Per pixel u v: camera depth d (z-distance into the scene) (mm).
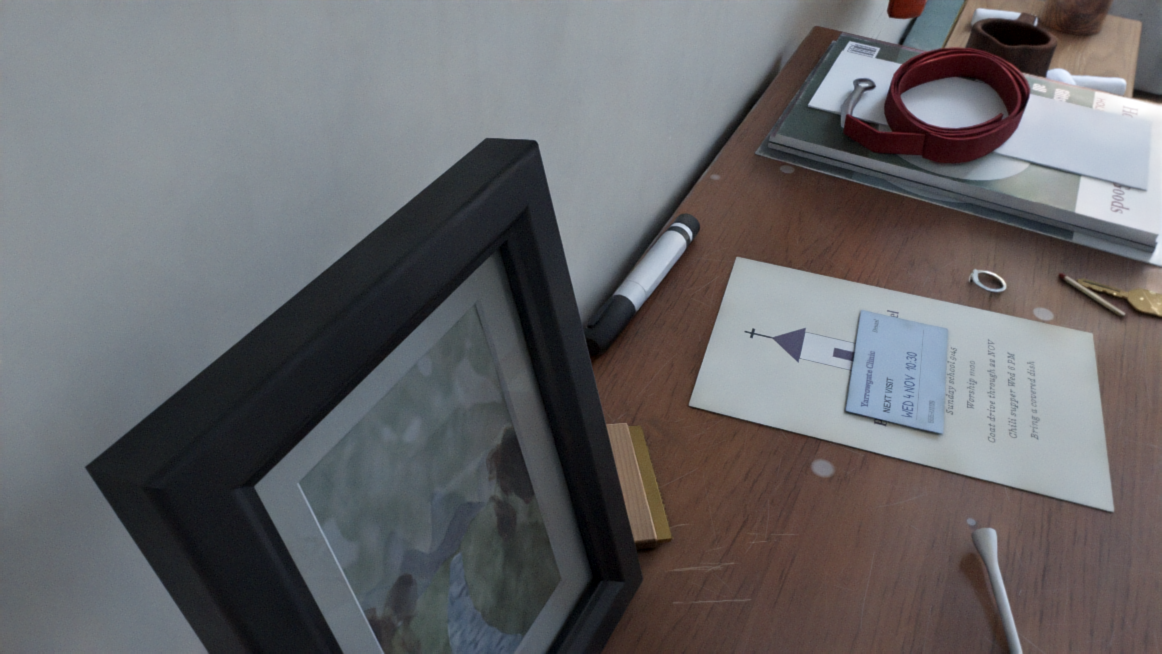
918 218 663
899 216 664
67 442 251
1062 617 435
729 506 473
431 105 359
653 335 564
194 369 287
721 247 630
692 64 640
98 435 260
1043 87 779
